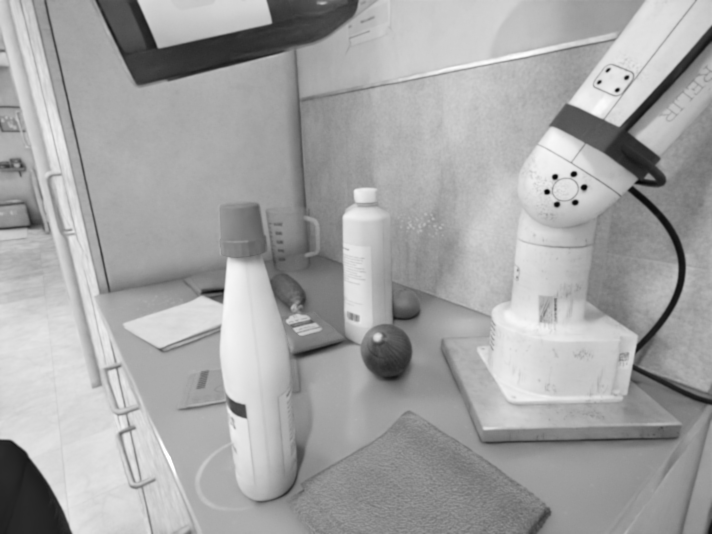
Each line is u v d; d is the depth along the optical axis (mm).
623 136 296
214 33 255
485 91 661
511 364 475
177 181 979
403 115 813
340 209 1051
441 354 610
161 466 609
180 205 995
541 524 335
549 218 353
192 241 1031
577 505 355
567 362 445
